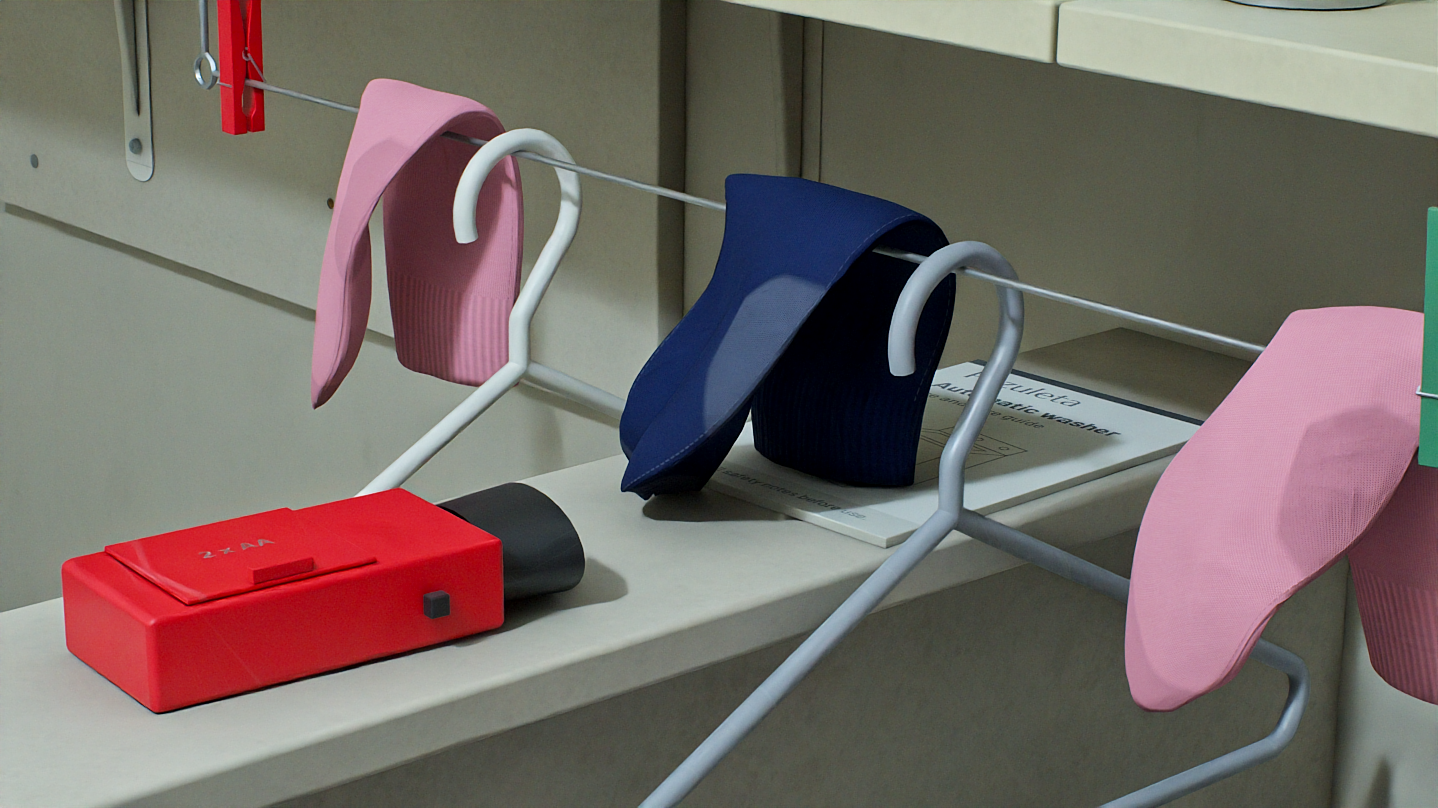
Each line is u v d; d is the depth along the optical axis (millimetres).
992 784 1095
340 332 1170
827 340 1048
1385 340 844
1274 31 840
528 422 1619
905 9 931
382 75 1627
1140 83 1257
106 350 1944
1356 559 900
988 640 1075
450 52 1578
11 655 906
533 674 904
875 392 1034
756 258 1006
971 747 1082
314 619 886
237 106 1264
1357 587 912
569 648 919
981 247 974
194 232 1801
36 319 2006
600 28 1483
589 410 1578
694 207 1484
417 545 913
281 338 1786
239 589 872
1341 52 813
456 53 1574
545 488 1066
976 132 1332
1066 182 1298
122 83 1830
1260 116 1213
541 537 939
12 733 850
